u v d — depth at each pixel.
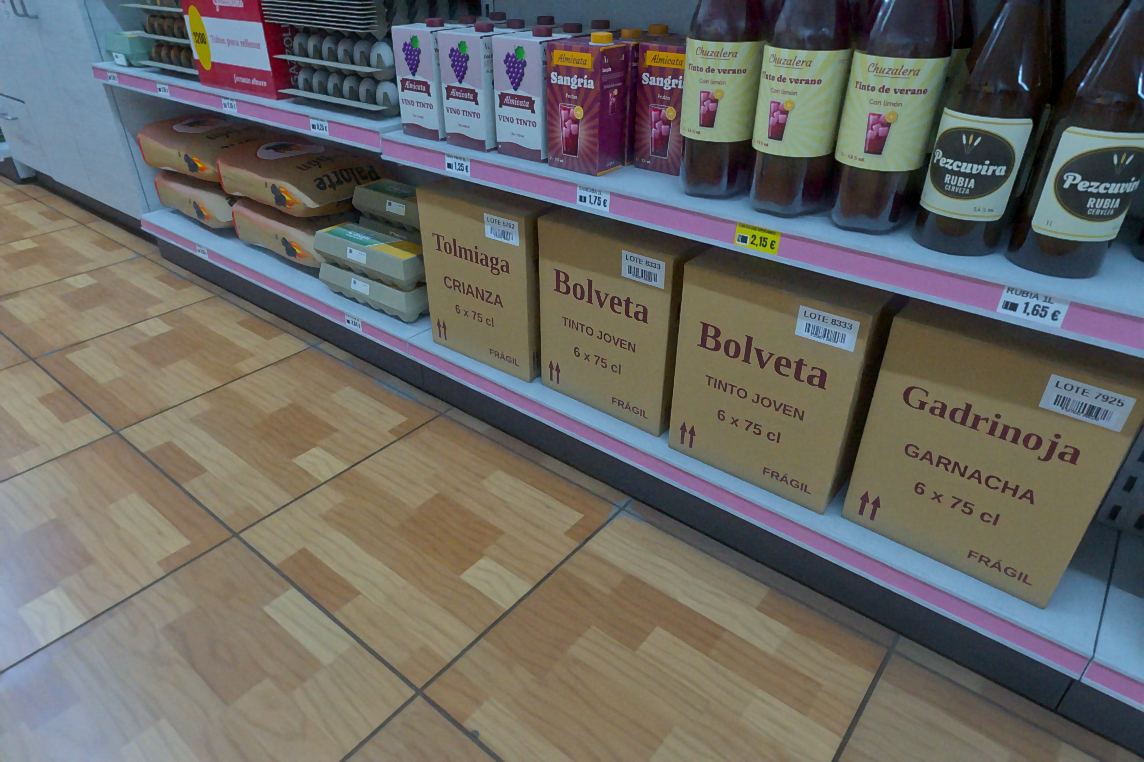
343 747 0.854
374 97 1.296
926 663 0.953
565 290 1.147
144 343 1.708
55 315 1.835
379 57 1.224
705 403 1.041
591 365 1.178
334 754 0.846
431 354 1.402
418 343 1.416
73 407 1.474
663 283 1.015
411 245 1.478
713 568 1.098
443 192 1.231
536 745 0.856
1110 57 0.619
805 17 0.742
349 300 1.586
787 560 1.068
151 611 1.026
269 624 1.007
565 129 1.000
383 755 0.845
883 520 0.948
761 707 0.899
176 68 1.642
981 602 0.863
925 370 0.829
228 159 1.727
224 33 1.438
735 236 0.871
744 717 0.887
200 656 0.962
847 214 0.801
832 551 0.973
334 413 1.456
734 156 0.880
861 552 0.941
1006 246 0.777
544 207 1.163
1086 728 0.874
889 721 0.882
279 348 1.687
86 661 0.954
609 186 0.961
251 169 1.659
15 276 2.048
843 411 0.905
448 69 1.089
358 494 1.244
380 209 1.553
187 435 1.391
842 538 0.956
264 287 1.737
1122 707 0.831
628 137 1.025
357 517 1.194
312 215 1.612
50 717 0.885
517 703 0.904
